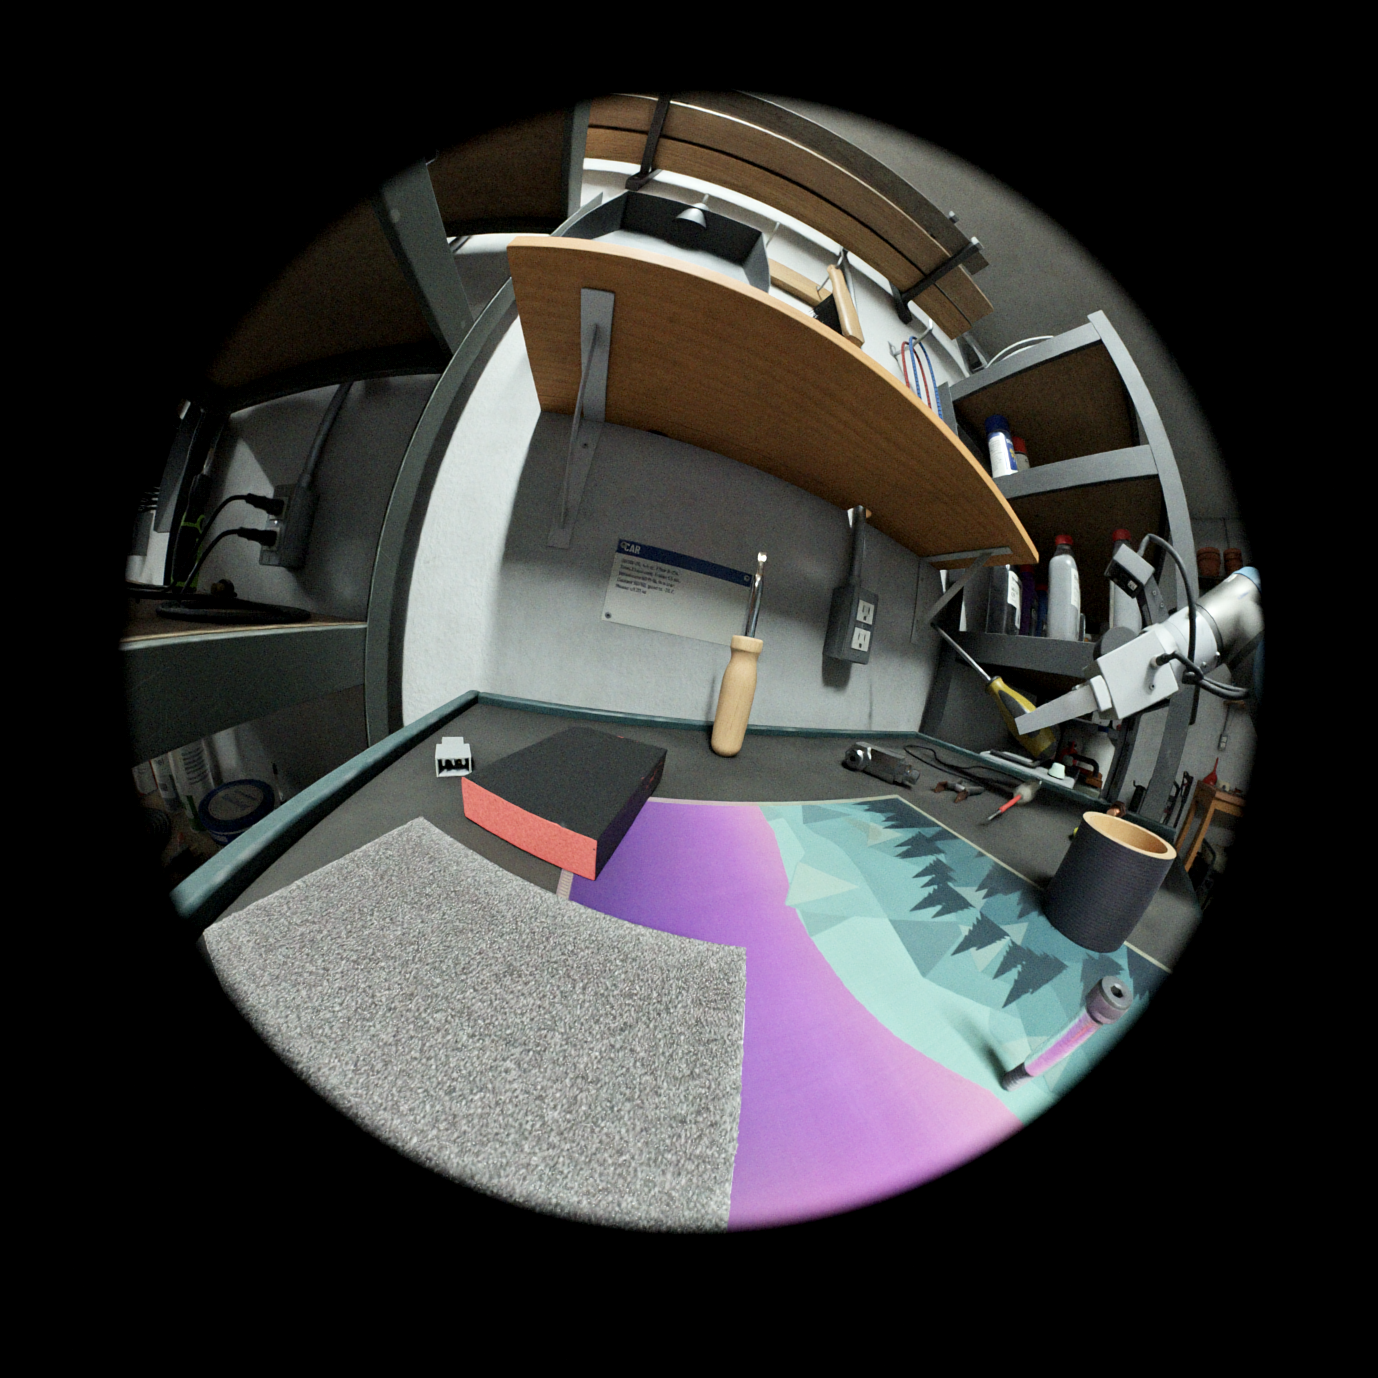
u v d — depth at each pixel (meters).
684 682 0.355
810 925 0.080
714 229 0.181
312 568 0.192
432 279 0.074
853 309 0.240
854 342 0.246
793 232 0.281
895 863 0.115
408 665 0.257
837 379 0.168
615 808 0.110
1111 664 0.105
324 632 0.132
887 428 0.203
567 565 0.300
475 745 0.166
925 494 0.278
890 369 0.400
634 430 0.296
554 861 0.092
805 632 0.397
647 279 0.104
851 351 0.138
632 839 0.120
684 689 0.357
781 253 0.289
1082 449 0.281
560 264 0.085
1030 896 0.068
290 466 0.144
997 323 0.403
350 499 0.199
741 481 0.342
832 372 0.163
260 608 0.107
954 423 0.414
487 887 0.050
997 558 0.337
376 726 0.206
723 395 0.222
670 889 0.094
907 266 0.264
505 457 0.259
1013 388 0.289
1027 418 0.334
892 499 0.319
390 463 0.211
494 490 0.262
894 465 0.252
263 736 0.172
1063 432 0.288
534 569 0.290
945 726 0.560
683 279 0.104
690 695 0.360
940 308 0.340
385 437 0.200
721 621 0.357
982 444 0.486
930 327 0.283
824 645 0.406
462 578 0.266
